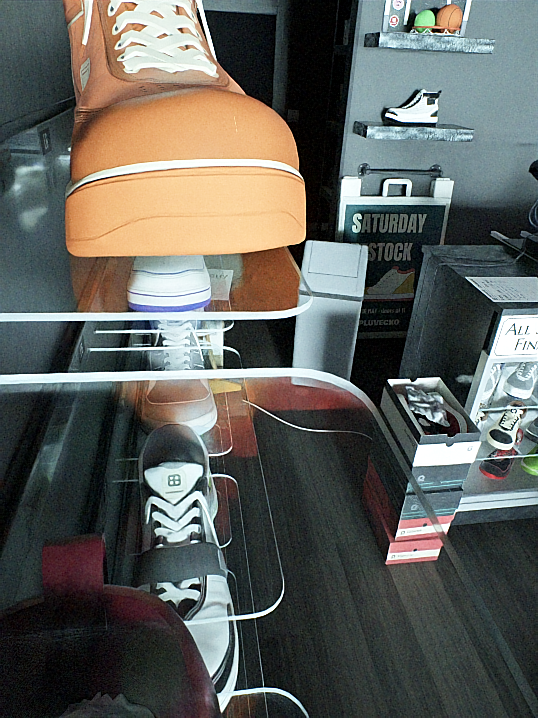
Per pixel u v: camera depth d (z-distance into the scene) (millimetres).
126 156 175
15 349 368
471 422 1717
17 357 372
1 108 359
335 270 2678
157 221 179
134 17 252
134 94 199
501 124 2956
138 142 171
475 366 1753
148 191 175
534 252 1960
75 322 549
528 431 2102
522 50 2765
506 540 2096
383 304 3264
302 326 2804
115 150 176
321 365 2909
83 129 198
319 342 2836
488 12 2645
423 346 2142
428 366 2103
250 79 4940
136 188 176
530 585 1917
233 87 246
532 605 1845
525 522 2185
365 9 2554
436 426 1755
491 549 2053
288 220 202
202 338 2780
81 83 310
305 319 2779
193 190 174
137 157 173
